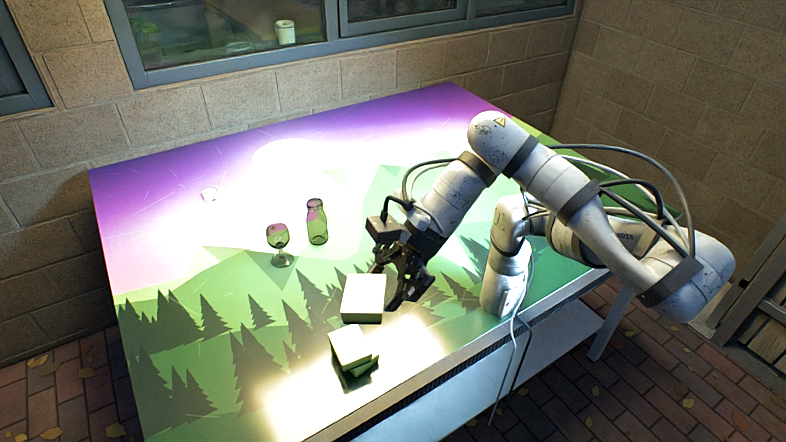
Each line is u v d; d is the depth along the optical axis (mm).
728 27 2053
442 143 1768
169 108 1677
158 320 1056
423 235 699
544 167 615
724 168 2275
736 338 2076
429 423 1535
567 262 1268
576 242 712
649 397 1886
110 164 1564
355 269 1214
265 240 1290
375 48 2032
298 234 1316
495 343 1061
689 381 1953
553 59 2764
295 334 1043
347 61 1986
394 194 700
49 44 1365
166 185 1479
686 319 534
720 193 2337
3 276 1663
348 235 1321
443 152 1714
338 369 977
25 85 1398
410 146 1739
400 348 1025
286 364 981
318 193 1477
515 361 1741
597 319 1917
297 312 1093
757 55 1993
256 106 1866
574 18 2667
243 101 1823
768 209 2161
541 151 624
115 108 1574
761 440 1749
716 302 2323
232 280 1165
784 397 1901
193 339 1019
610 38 2571
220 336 1029
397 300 732
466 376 1682
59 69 1415
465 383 1659
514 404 1844
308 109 2015
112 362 1912
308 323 1069
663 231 540
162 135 1717
